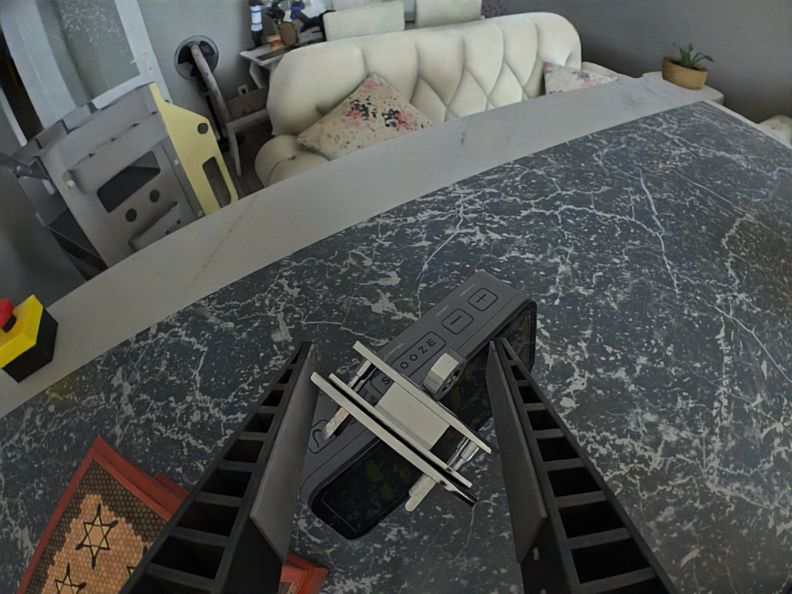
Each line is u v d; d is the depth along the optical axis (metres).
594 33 2.248
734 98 1.568
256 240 0.405
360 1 2.810
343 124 1.129
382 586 0.180
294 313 0.325
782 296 0.264
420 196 0.420
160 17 2.177
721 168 0.425
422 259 0.351
